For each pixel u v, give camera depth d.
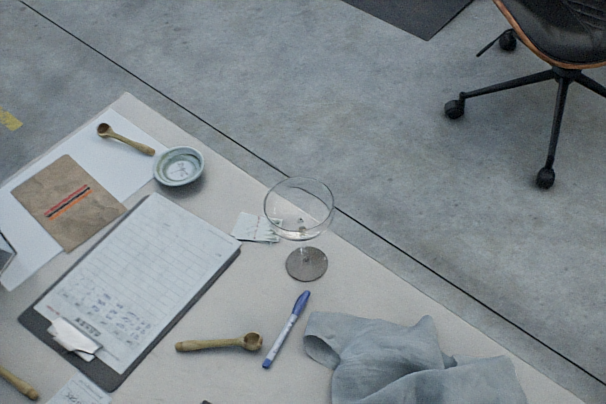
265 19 2.943
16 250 1.278
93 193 1.336
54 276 1.237
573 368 1.932
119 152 1.392
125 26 3.016
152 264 1.225
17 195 1.352
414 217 2.280
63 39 3.010
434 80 2.630
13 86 2.867
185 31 2.953
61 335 1.148
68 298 1.203
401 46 2.757
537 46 1.933
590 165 2.325
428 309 1.122
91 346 1.131
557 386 1.027
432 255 2.189
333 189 2.382
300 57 2.783
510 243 2.184
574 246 2.154
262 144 2.536
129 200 1.320
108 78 2.833
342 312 1.135
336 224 2.297
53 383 1.117
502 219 2.239
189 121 2.643
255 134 2.568
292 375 1.081
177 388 1.089
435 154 2.423
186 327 1.150
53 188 1.354
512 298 2.074
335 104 2.613
